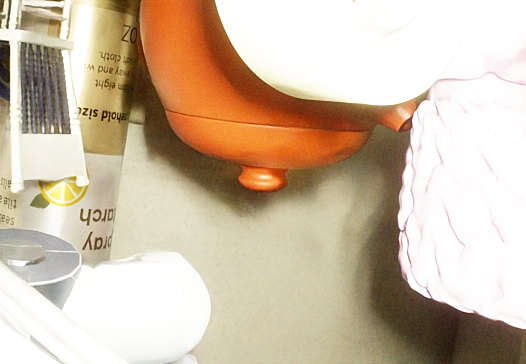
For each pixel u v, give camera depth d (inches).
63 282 3.46
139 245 21.92
